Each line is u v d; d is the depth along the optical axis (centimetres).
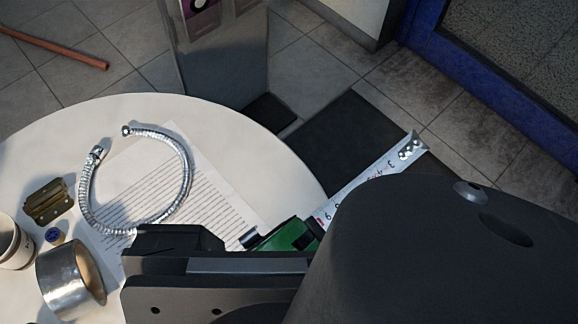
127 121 66.1
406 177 5.0
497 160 150.0
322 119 156.2
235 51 127.8
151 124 65.9
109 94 160.7
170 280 12.6
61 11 185.4
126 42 175.1
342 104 160.0
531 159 150.6
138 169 61.8
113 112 67.0
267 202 59.8
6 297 51.5
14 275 53.1
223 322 12.5
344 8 170.2
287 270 13.3
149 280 12.6
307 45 175.8
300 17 184.6
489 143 153.7
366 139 152.4
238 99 149.1
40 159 62.3
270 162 63.0
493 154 151.3
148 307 12.6
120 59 170.1
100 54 171.5
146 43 174.9
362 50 175.4
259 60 141.1
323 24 182.7
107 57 170.6
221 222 58.0
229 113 67.3
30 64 168.4
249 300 12.6
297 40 177.2
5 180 60.2
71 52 167.6
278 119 153.9
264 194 60.4
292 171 62.4
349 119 156.6
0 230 52.1
